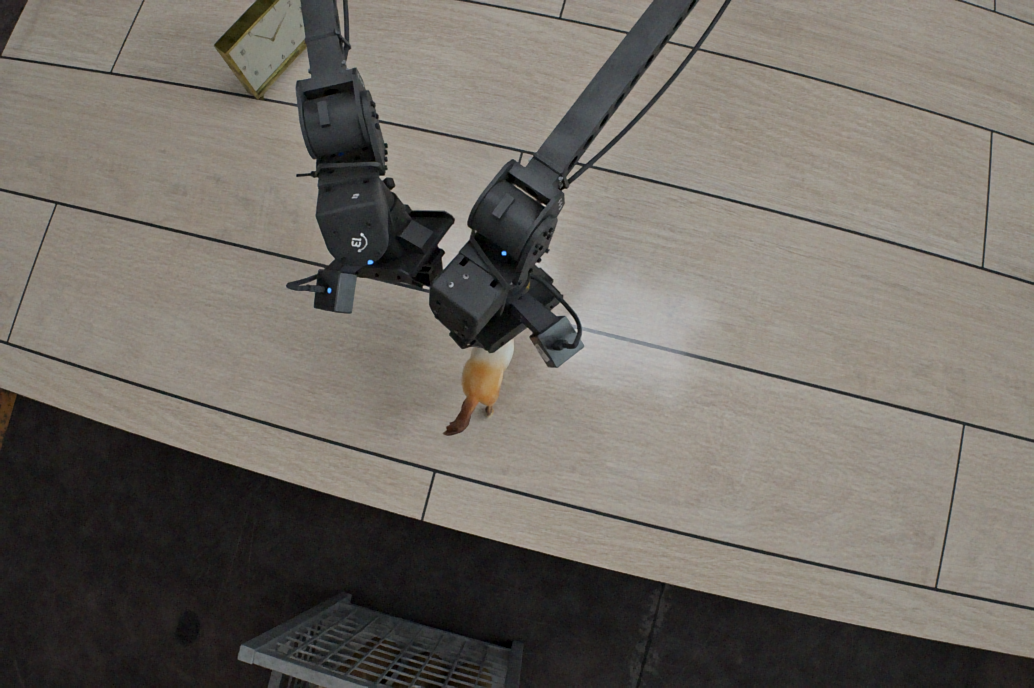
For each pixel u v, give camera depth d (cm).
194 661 167.0
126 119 113.1
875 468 98.3
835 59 110.6
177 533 173.2
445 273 74.0
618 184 107.6
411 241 77.8
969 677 159.3
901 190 106.0
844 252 104.4
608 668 163.9
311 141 69.7
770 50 111.2
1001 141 107.1
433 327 104.4
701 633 164.6
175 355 105.0
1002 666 159.3
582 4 113.8
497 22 113.7
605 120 73.4
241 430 102.5
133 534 173.4
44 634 169.0
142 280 107.5
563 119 71.3
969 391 99.7
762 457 99.2
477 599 168.1
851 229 105.1
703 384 101.5
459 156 109.3
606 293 104.5
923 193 105.8
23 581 171.8
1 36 204.6
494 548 170.2
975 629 93.2
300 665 108.0
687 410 100.9
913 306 102.5
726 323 103.0
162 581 171.0
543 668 164.4
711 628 164.7
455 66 112.3
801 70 110.4
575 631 165.8
